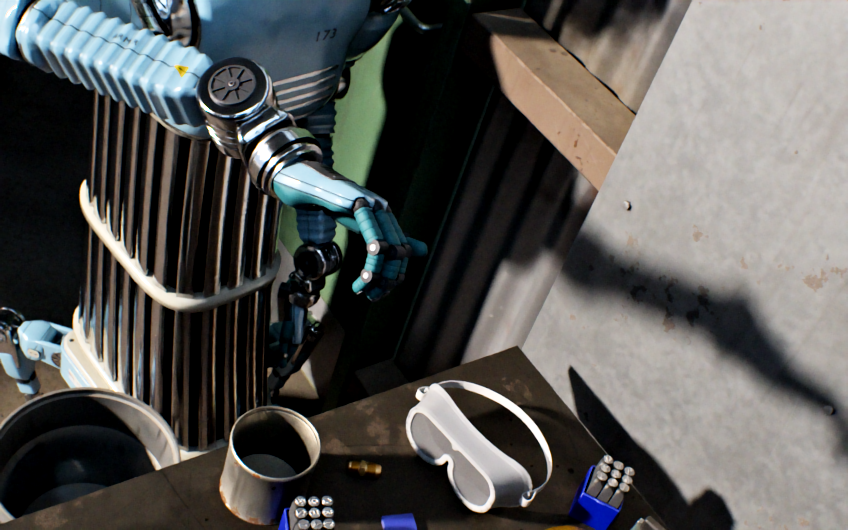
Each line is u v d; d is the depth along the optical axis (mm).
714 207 1262
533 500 1304
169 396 1875
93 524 1134
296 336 1921
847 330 1153
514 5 1615
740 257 1248
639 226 1369
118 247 1752
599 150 1415
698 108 1248
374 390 2096
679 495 1423
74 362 2013
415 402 1369
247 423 1189
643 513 1333
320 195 861
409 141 1767
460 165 1833
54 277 2513
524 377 1449
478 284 1896
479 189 1828
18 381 2158
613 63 1508
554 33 1586
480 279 1888
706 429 1355
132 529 1142
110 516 1146
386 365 2151
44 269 2523
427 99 1699
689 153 1274
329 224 1863
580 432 1403
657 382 1408
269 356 1985
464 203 1858
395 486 1267
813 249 1164
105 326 1909
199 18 1314
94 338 1970
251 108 894
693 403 1363
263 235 1729
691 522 1416
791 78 1137
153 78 921
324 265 1848
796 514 1269
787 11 1122
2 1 972
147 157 1581
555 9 1583
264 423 1208
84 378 1997
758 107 1180
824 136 1121
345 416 1324
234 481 1157
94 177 1762
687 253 1313
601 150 1412
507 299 1835
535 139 1678
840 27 1077
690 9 1224
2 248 2537
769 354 1246
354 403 1342
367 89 1979
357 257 2151
